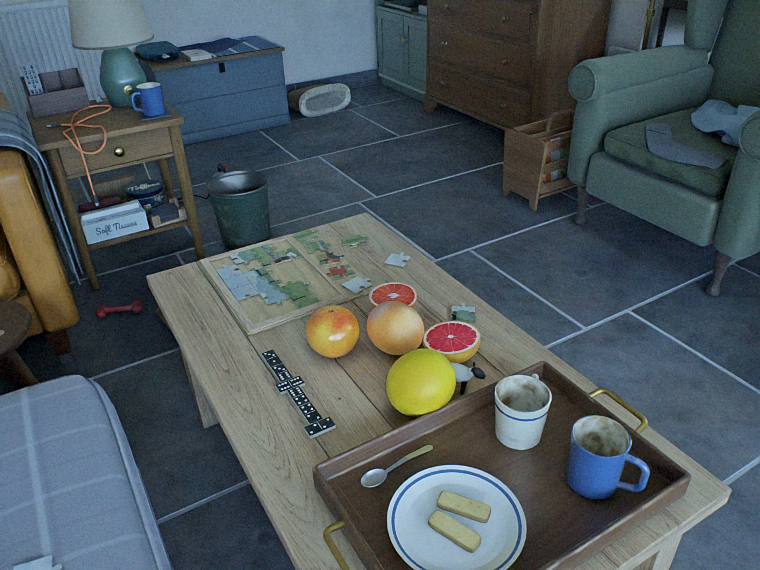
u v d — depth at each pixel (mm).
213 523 1422
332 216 2703
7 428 1085
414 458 978
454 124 3664
